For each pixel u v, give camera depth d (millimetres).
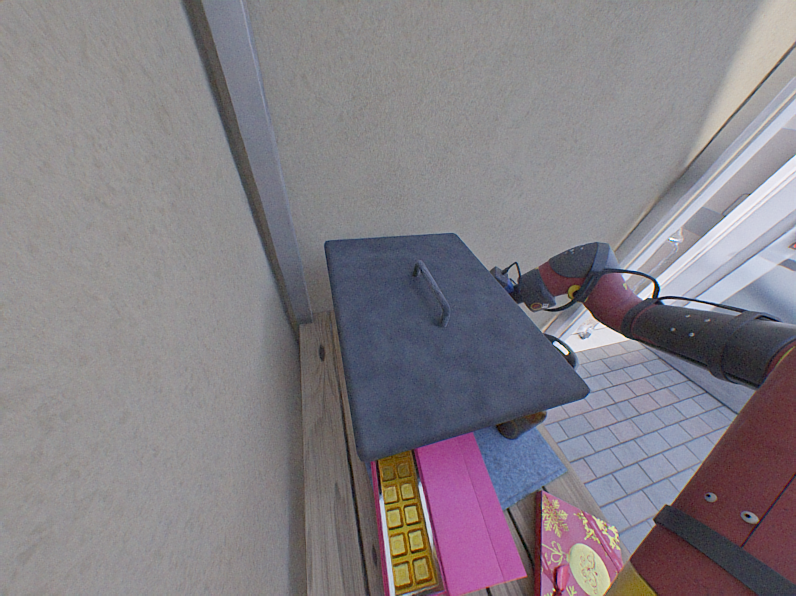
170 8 283
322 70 431
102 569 125
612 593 167
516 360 386
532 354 397
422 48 445
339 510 472
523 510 498
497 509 448
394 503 467
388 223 680
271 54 402
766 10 551
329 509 472
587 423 1522
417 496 478
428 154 578
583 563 428
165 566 166
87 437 127
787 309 1383
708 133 752
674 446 1474
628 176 789
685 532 151
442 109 521
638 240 965
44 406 111
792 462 139
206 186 313
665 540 159
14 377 102
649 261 2052
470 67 483
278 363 572
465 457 508
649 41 533
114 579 131
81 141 147
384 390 332
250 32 350
